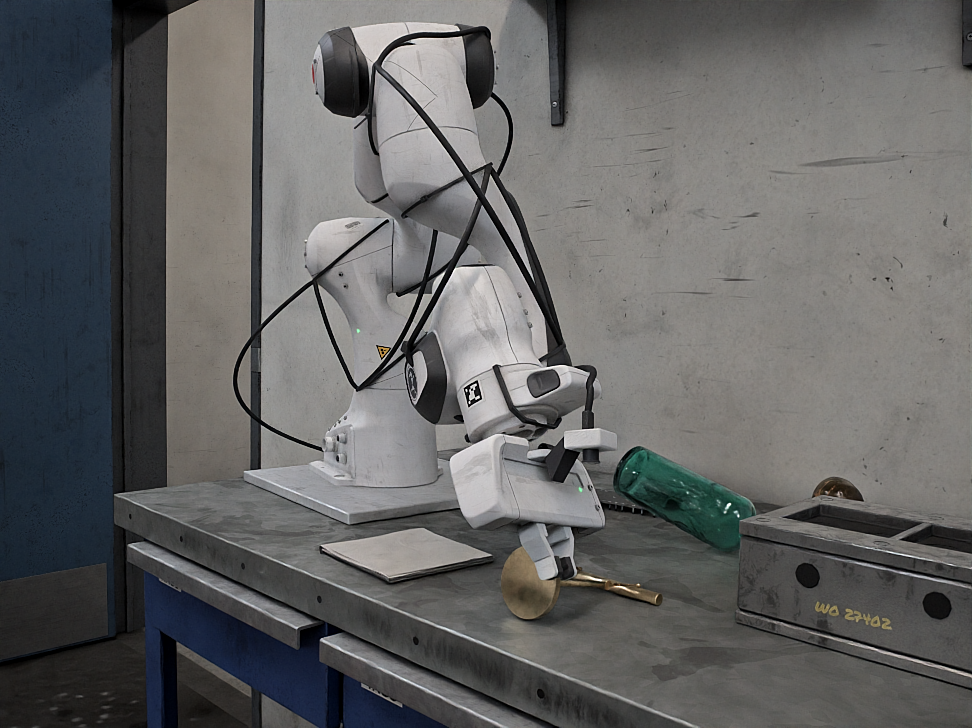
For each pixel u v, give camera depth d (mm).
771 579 804
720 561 1032
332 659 892
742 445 1380
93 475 2963
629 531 1161
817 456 1296
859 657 750
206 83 3930
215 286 4031
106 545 3008
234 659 1097
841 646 760
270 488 1338
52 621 2895
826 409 1284
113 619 3041
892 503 1222
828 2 1257
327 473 1365
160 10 3032
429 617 832
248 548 1043
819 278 1284
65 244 2849
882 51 1207
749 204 1357
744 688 689
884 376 1224
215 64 3952
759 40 1333
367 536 1109
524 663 739
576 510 863
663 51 1452
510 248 864
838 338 1268
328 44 1041
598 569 993
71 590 2933
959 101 1141
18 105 2718
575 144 1587
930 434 1184
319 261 1308
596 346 1571
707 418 1422
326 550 1019
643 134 1486
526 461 824
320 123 2118
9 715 2467
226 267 4063
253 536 1094
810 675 715
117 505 1294
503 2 1694
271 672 1038
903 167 1195
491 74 1085
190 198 3918
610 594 909
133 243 3055
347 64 1027
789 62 1302
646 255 1491
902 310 1204
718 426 1408
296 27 2175
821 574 771
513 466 806
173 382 3923
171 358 3909
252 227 2332
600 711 684
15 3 2688
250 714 2534
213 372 4054
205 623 1146
